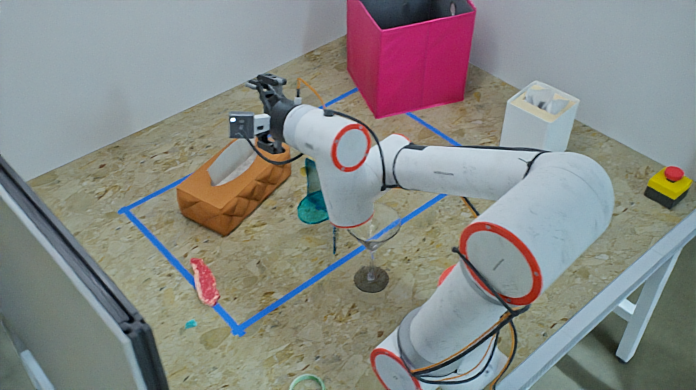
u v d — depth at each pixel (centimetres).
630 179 181.4
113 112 187.2
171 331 147.8
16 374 223.0
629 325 214.5
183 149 190.1
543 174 90.3
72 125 181.2
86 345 75.9
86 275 64.0
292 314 150.7
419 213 172.6
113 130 190.1
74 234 167.8
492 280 88.7
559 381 220.3
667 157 183.4
